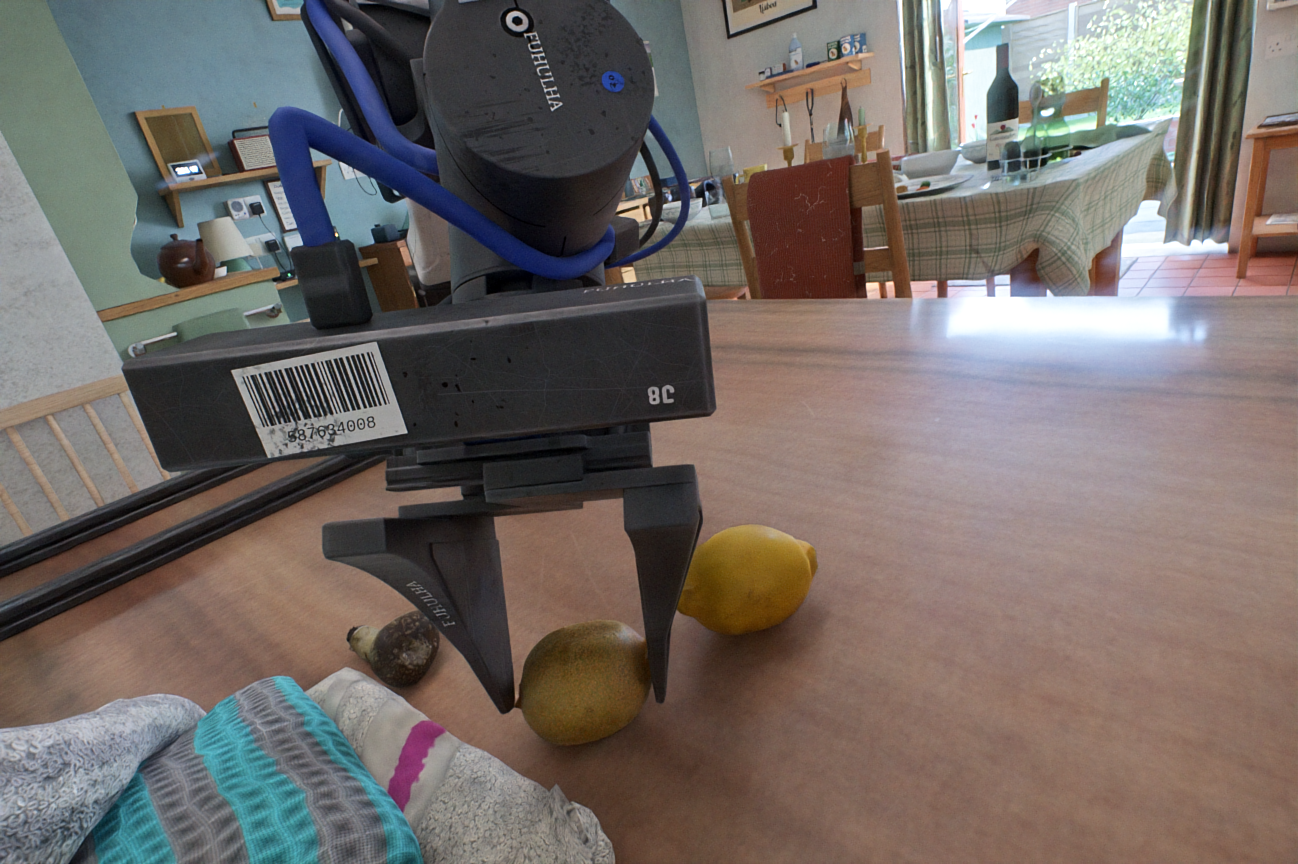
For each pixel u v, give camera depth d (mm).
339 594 423
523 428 141
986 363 553
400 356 136
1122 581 295
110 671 395
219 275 2083
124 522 614
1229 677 241
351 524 193
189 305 1788
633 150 171
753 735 260
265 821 179
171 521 601
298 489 583
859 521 379
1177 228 3321
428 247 617
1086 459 390
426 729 242
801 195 1266
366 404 140
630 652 264
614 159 166
